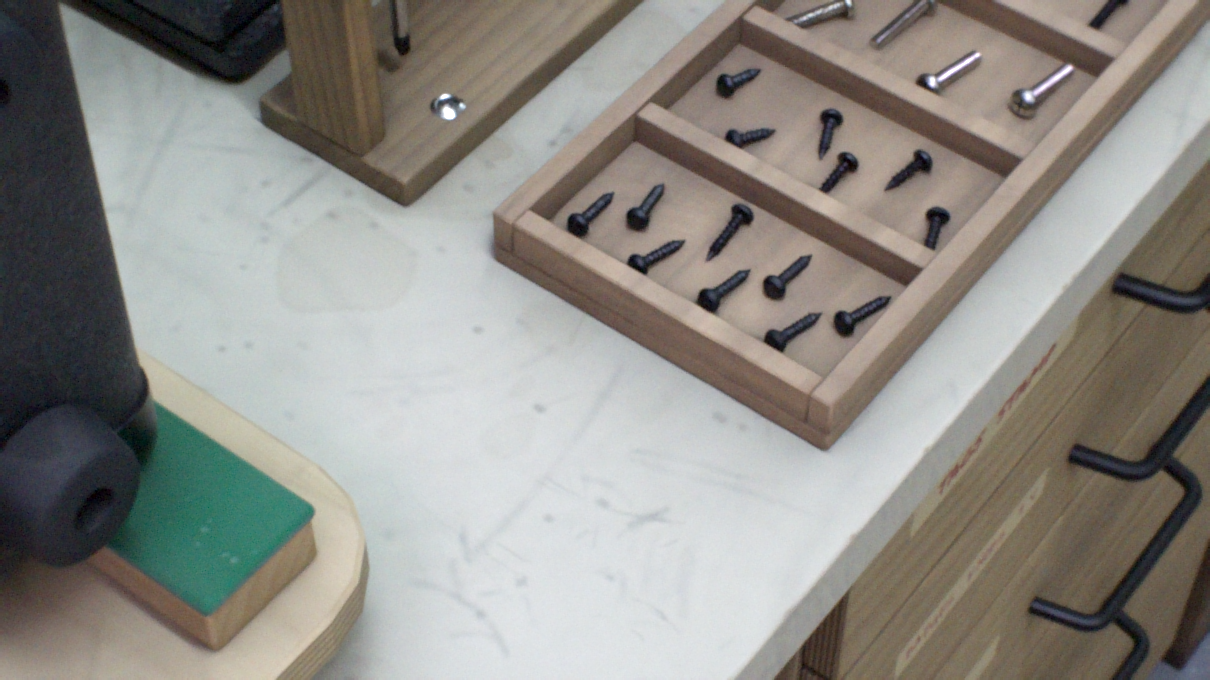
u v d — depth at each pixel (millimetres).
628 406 661
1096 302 959
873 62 746
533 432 655
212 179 722
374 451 650
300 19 682
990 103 733
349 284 693
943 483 893
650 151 719
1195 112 742
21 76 423
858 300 678
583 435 654
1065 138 703
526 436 654
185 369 670
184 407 603
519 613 614
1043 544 1113
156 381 609
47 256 485
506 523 634
